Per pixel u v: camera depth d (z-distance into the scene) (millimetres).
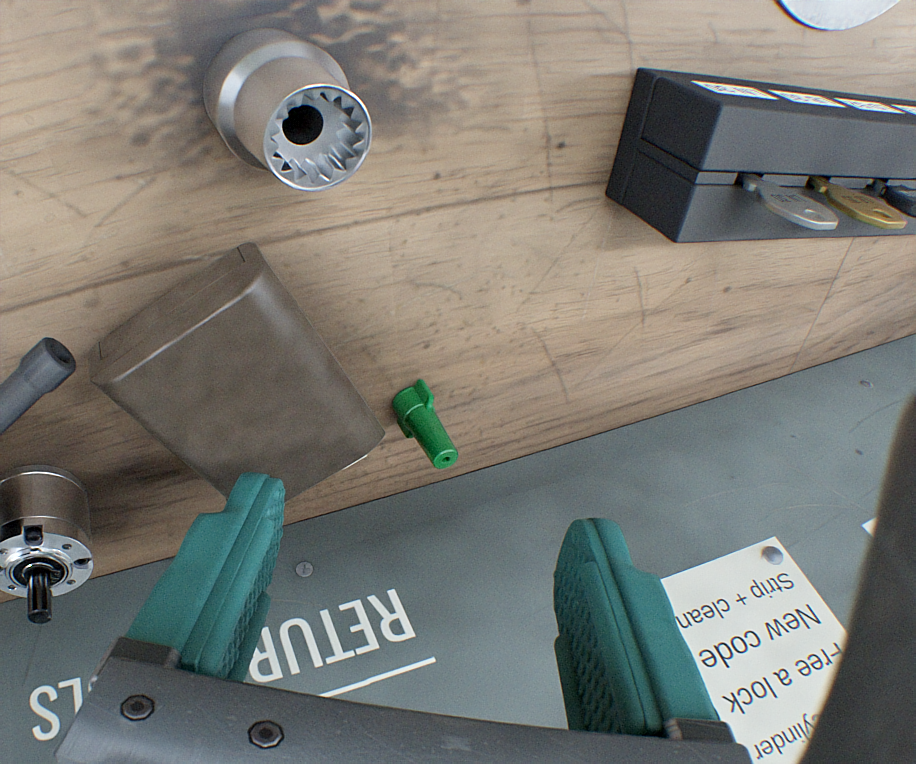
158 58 134
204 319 149
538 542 252
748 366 286
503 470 279
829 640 202
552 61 155
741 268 234
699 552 238
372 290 199
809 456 263
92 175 150
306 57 121
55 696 227
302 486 202
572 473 274
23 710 225
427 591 243
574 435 284
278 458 190
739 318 257
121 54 131
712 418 286
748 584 224
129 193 156
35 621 190
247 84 120
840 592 215
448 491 275
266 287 151
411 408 227
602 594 125
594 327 237
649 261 219
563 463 278
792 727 184
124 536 251
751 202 163
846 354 308
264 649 234
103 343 167
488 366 237
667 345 257
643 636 112
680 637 112
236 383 165
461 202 183
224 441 179
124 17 125
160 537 257
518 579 242
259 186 164
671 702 96
